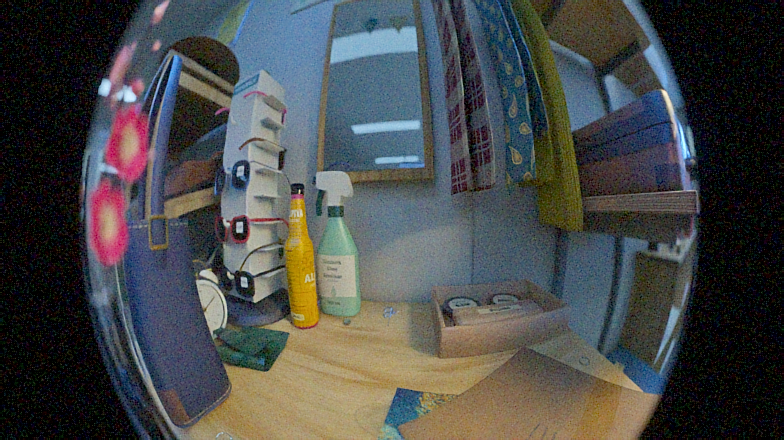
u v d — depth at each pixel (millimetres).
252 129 297
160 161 78
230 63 370
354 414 151
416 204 440
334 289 361
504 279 416
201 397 80
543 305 284
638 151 97
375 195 452
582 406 74
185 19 393
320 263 367
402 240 446
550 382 130
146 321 50
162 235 83
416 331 313
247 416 110
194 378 82
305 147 473
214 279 231
